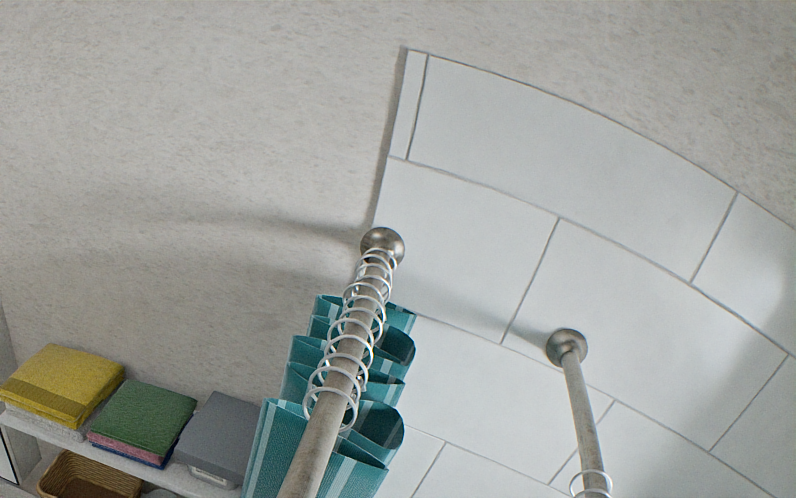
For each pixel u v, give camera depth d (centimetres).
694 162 24.8
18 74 60.3
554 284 45.8
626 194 32.7
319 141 50.7
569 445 59.0
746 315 29.5
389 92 41.7
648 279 37.0
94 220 76.8
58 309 97.3
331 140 49.8
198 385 94.3
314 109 47.8
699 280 32.1
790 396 29.2
